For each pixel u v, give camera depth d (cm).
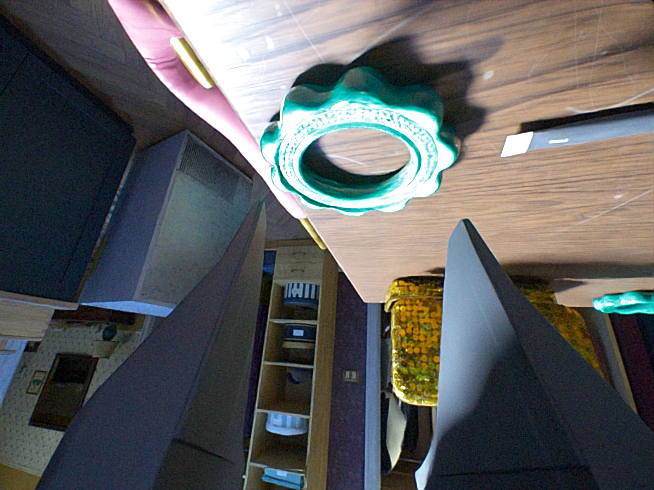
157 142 148.6
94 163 117.3
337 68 9.9
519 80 9.9
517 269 28.3
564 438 5.8
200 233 135.1
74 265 108.3
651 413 153.0
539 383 6.4
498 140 12.5
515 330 7.2
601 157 13.1
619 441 5.7
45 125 101.9
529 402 6.6
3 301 92.3
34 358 361.6
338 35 8.9
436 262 28.1
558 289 34.0
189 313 6.7
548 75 9.6
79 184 111.6
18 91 94.5
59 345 358.8
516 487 7.1
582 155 13.0
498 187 15.7
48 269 101.2
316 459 207.5
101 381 322.8
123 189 147.0
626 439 5.7
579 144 12.4
